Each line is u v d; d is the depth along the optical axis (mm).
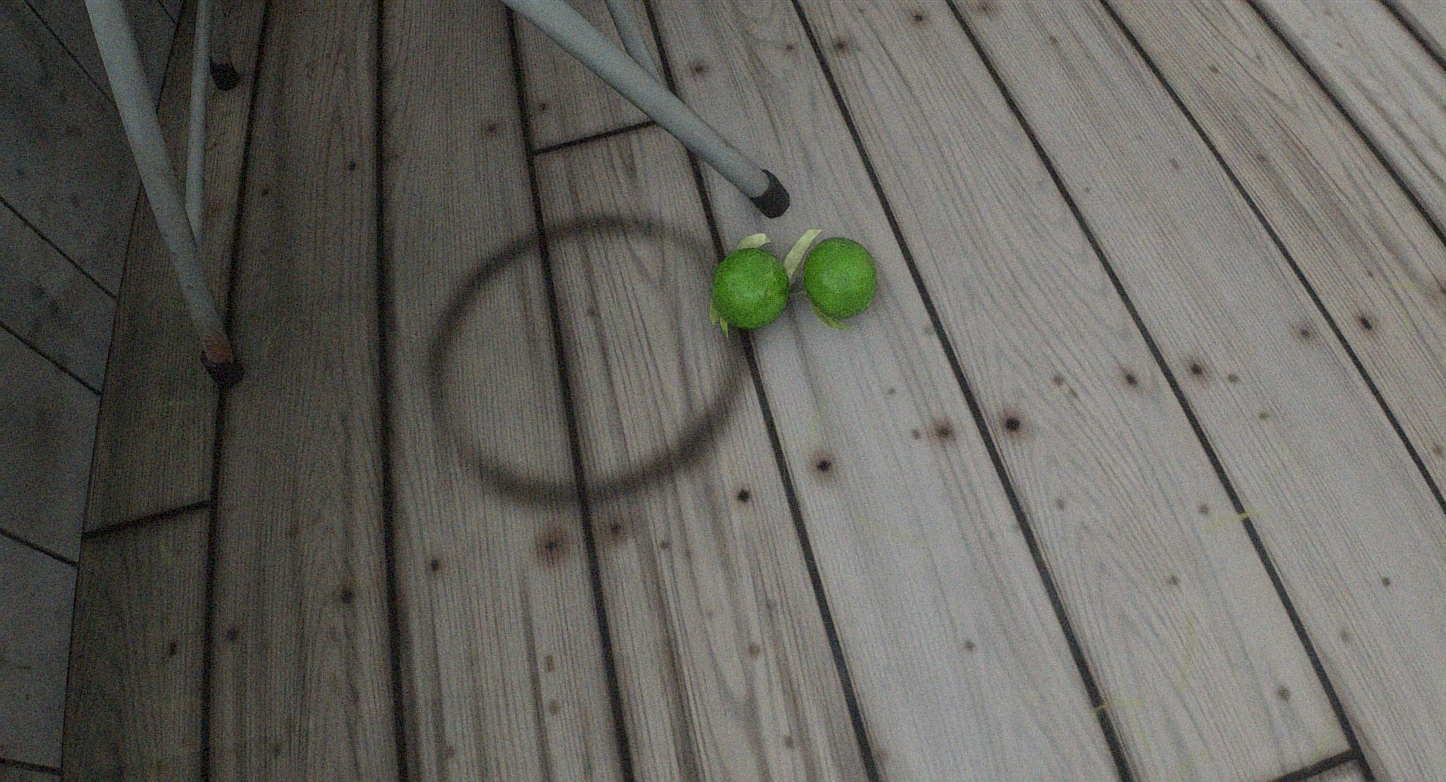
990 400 582
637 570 550
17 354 575
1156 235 634
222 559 582
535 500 580
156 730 526
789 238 669
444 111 784
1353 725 455
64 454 602
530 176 731
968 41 757
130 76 424
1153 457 550
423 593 557
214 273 718
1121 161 672
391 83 814
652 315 646
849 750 484
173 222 511
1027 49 745
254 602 565
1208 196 647
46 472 578
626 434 599
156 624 562
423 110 788
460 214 718
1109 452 555
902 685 498
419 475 600
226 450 626
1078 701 483
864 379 600
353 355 658
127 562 588
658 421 601
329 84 825
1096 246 635
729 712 501
